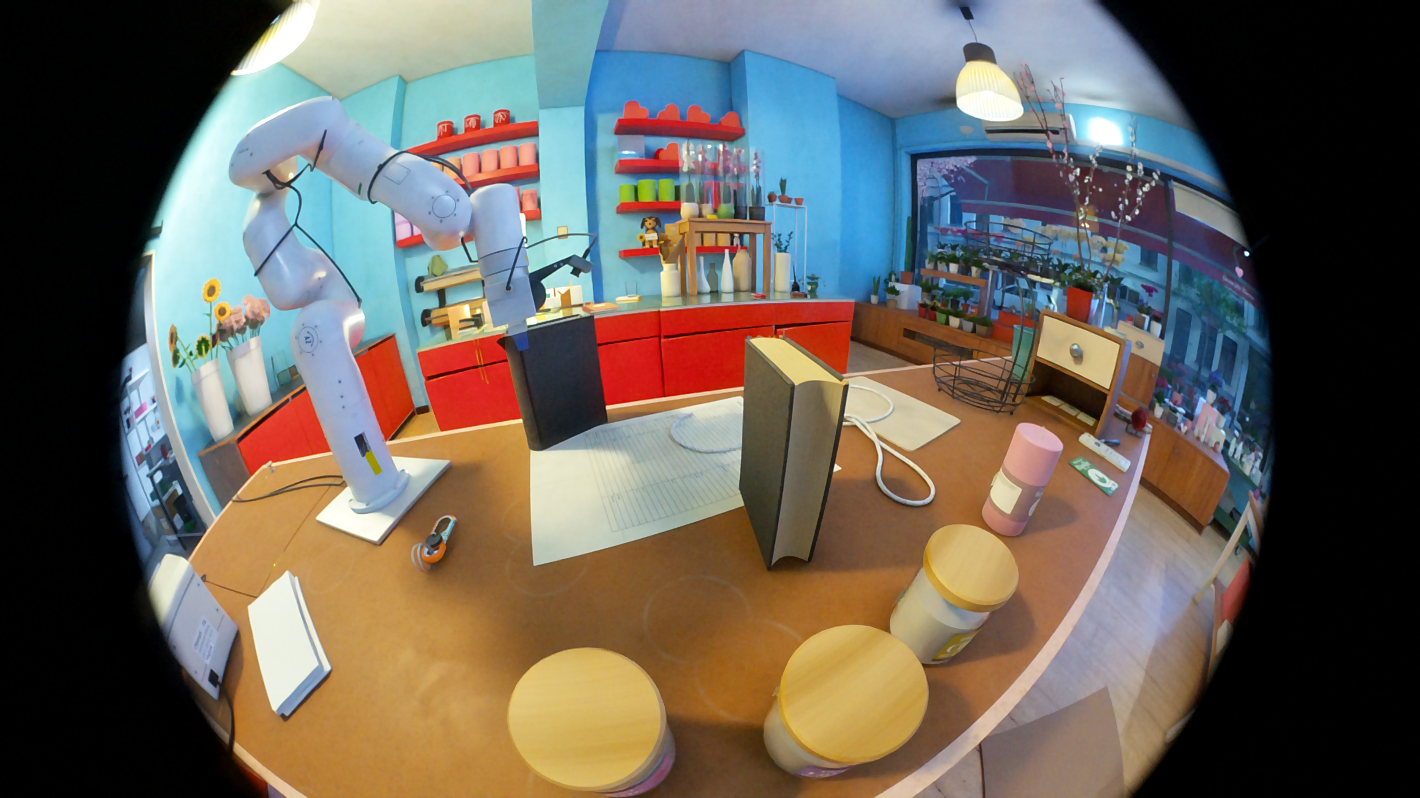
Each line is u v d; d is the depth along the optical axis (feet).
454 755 0.427
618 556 1.123
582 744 0.349
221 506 1.804
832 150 10.382
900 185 12.943
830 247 12.168
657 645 0.820
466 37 4.254
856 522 1.219
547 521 1.269
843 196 12.670
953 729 0.462
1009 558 0.581
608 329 5.831
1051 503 1.096
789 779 0.463
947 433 1.783
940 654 0.609
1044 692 1.752
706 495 1.417
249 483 1.157
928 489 1.346
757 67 8.092
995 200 12.161
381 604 0.782
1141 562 2.334
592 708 0.408
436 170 0.886
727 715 0.631
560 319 1.770
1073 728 1.054
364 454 1.146
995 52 3.535
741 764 0.511
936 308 11.082
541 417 1.704
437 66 5.013
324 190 4.814
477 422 5.570
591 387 1.896
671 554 1.133
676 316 6.111
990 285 9.188
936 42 4.540
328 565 0.847
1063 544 0.866
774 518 0.949
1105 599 2.300
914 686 0.393
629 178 9.824
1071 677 1.680
